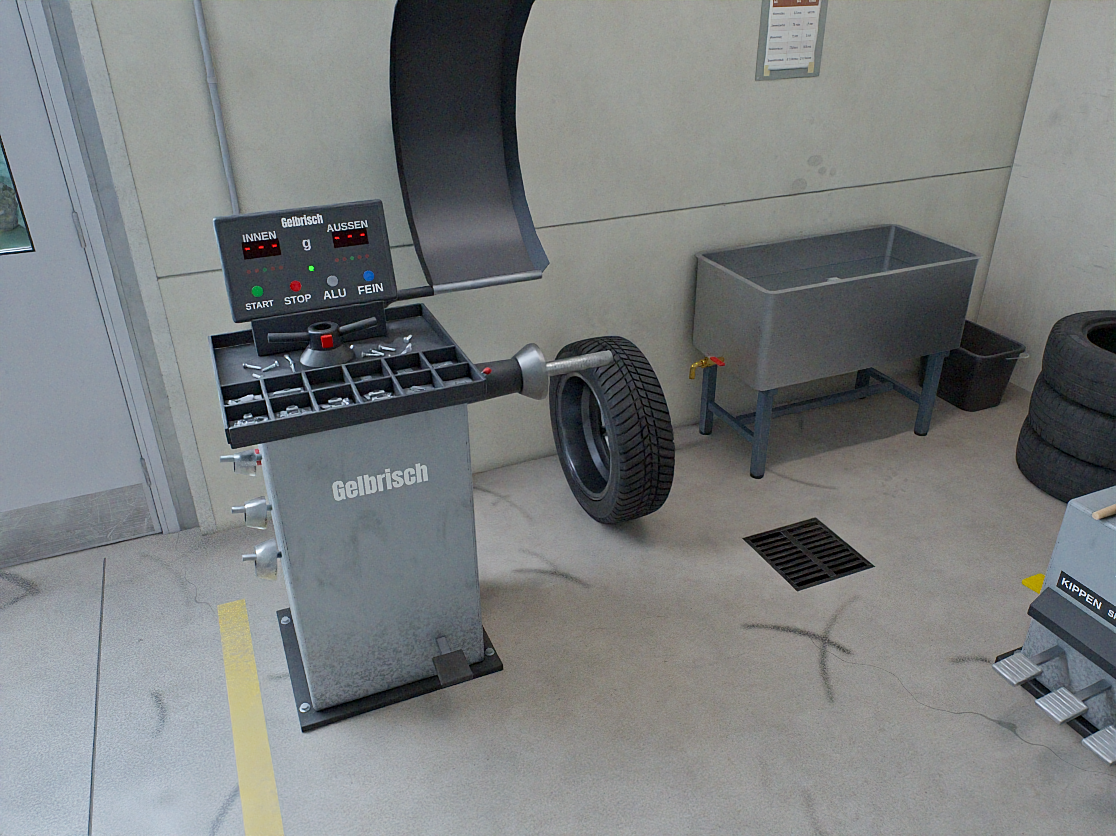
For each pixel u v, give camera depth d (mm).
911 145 3417
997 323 3904
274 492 1911
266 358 2116
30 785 2066
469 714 2242
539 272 2637
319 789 2047
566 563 2789
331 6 2412
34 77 2270
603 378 2657
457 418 2011
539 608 2600
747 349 3007
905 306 3094
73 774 2093
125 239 2517
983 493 3115
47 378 2600
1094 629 2065
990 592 2639
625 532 2933
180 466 2876
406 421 1962
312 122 2522
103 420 2718
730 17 2889
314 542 2004
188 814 1991
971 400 3626
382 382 1932
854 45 3121
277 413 1858
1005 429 3523
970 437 3469
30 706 2284
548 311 3099
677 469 3283
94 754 2148
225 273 2046
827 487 3161
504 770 2088
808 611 2574
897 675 2344
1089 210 3400
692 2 2815
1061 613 2129
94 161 2402
